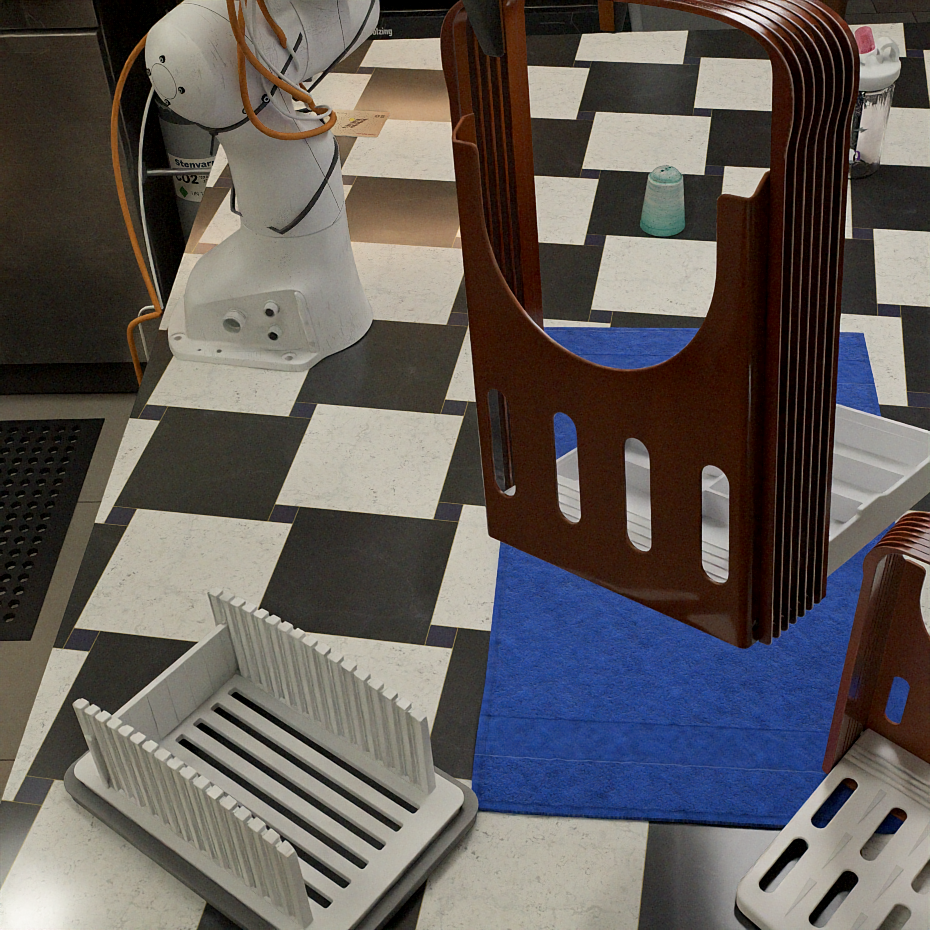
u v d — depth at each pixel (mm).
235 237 1476
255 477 1352
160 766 965
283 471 1357
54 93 2413
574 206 1703
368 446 1379
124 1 2495
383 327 1530
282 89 1287
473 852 1027
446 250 1641
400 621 1202
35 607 2446
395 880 992
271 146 1333
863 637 952
